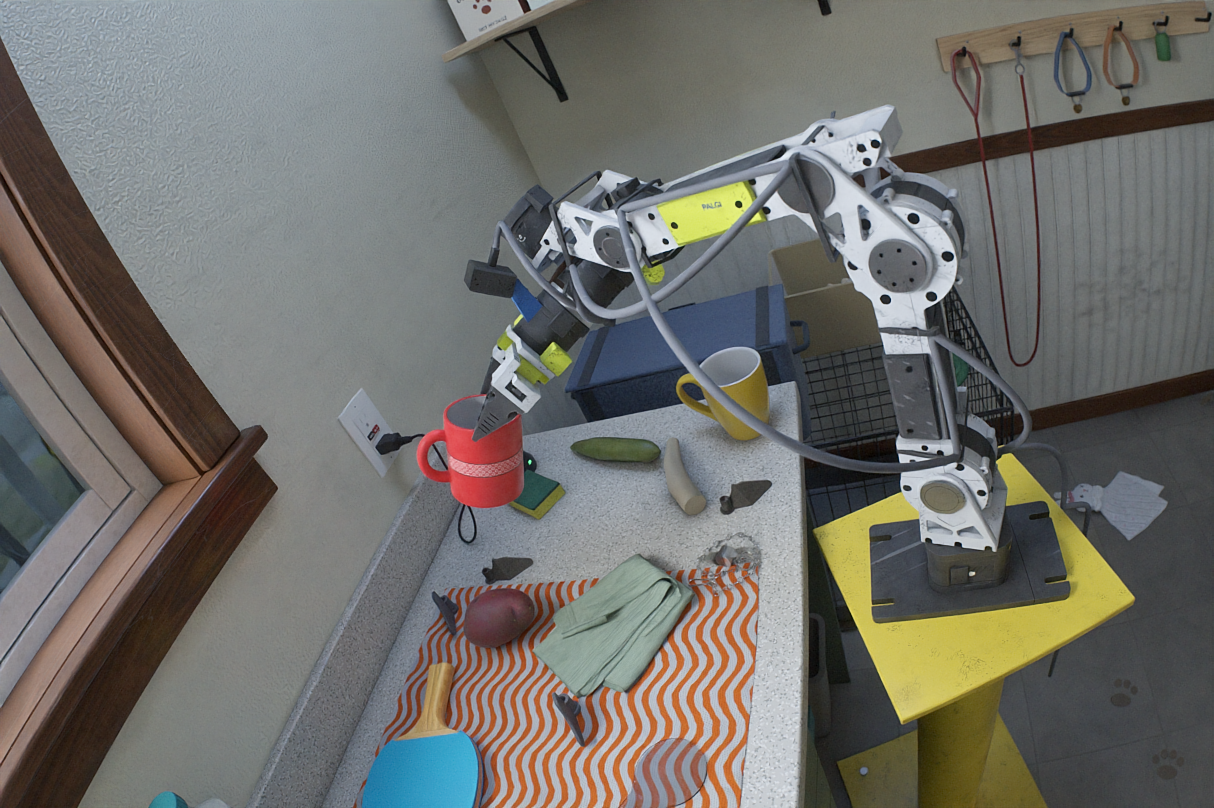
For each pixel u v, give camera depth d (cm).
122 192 54.8
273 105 77.5
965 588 55.8
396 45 107.6
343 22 93.5
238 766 54.9
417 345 101.3
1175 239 124.0
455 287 114.5
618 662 63.9
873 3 114.2
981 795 101.0
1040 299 146.3
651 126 143.5
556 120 146.8
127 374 53.9
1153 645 104.9
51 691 37.9
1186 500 125.6
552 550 83.6
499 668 70.1
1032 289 145.3
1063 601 50.5
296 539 71.4
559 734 60.0
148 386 54.6
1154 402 152.9
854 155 37.2
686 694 58.6
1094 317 144.6
